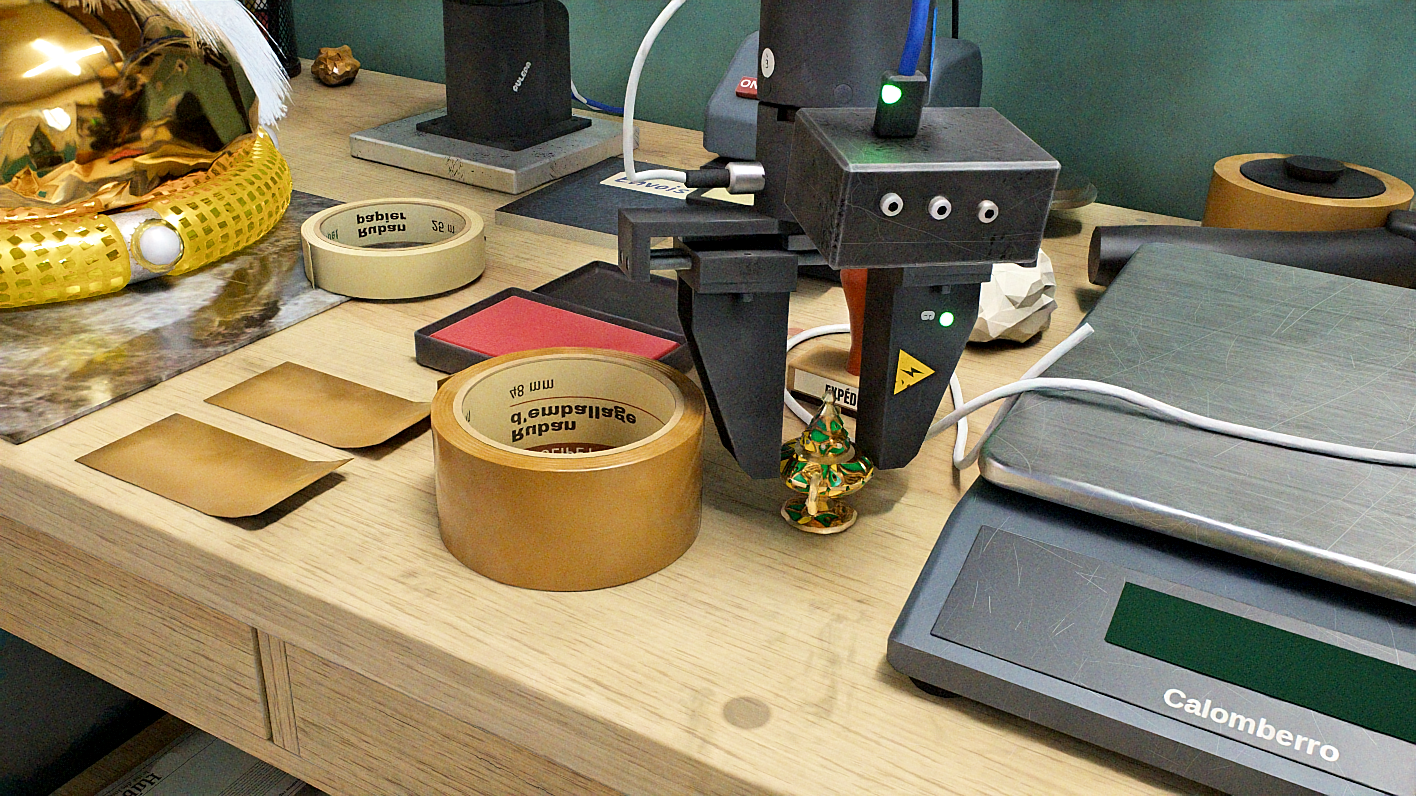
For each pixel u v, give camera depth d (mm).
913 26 345
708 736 367
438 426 430
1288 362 485
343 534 455
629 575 432
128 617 568
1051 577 388
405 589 426
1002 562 394
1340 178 719
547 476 407
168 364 568
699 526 463
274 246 707
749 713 377
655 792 376
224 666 543
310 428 523
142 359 572
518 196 813
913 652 378
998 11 836
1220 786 344
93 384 548
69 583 582
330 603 422
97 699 1319
